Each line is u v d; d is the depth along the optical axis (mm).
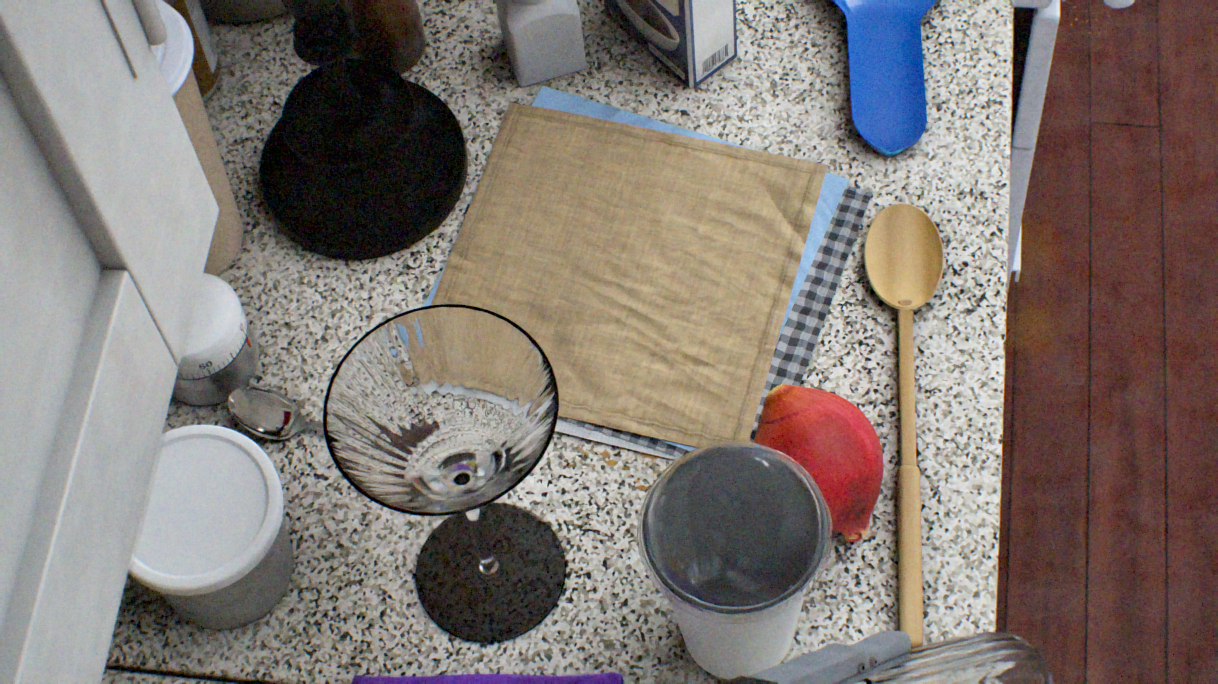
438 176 1228
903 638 883
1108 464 2129
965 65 1272
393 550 1131
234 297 1156
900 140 1241
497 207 1236
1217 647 2020
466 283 1210
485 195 1243
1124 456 2133
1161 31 2407
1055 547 2087
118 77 560
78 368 565
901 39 1274
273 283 1224
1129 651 2025
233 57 1313
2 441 518
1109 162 2318
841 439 1070
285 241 1239
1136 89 2367
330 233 1216
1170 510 2098
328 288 1220
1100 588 2061
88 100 539
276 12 1318
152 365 607
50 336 546
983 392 1156
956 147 1241
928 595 1097
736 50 1278
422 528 1137
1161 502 2103
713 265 1204
